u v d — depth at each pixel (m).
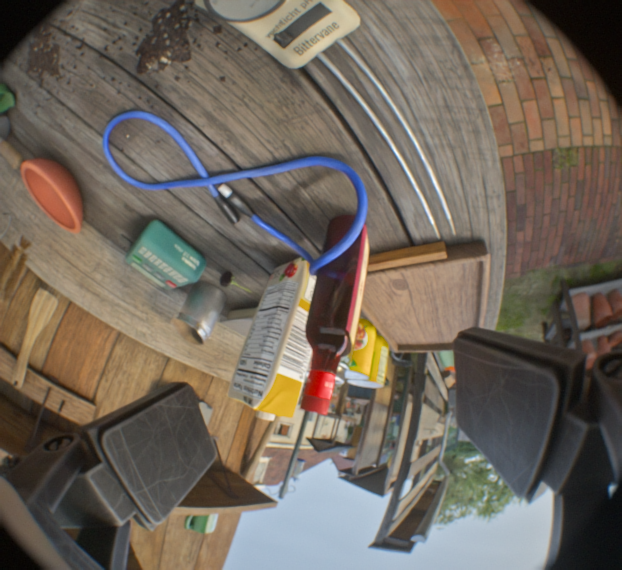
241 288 0.424
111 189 0.246
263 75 0.106
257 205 0.227
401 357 2.371
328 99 0.125
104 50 0.061
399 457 2.805
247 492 0.439
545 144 0.397
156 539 0.297
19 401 0.184
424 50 0.063
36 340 0.257
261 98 0.124
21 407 0.184
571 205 0.499
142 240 0.263
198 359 0.542
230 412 0.612
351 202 0.192
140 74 0.099
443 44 0.053
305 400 0.142
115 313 0.400
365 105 0.104
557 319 0.973
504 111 0.420
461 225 0.168
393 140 0.129
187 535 0.371
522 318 1.421
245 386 0.214
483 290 0.199
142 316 0.449
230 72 0.105
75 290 0.331
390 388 3.088
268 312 0.256
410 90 0.092
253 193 0.213
